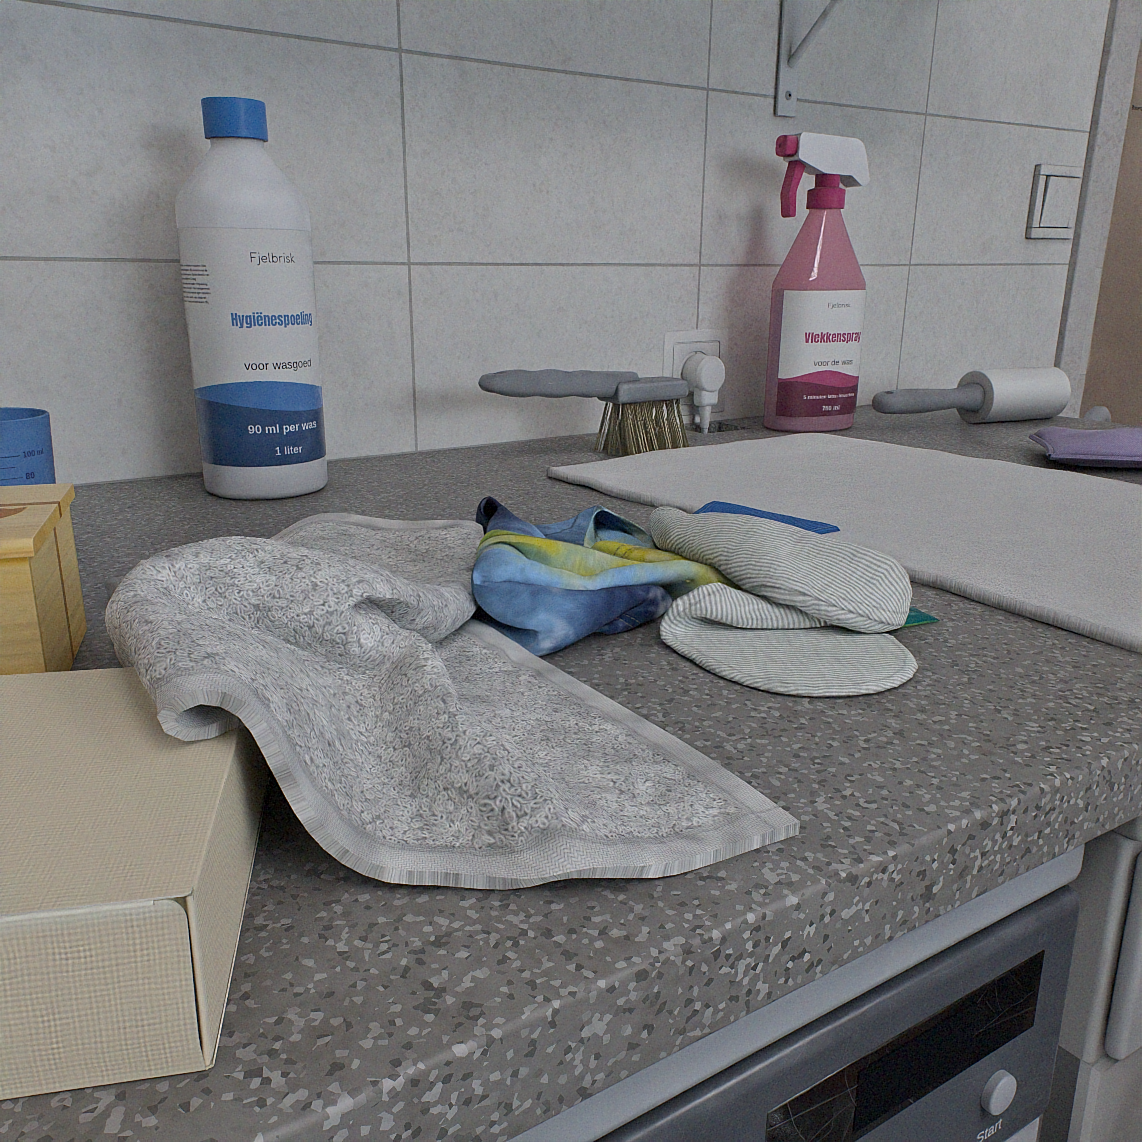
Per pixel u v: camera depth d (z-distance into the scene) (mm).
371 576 327
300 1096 196
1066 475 742
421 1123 207
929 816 296
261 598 312
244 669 256
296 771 250
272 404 660
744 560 447
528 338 886
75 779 233
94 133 672
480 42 799
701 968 244
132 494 692
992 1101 379
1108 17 1217
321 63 738
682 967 240
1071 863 381
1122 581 502
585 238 893
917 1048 346
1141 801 353
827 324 933
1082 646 429
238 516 636
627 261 923
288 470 676
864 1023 327
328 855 275
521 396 765
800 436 904
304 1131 191
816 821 293
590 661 408
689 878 265
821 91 999
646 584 453
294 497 688
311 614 309
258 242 631
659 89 898
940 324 1181
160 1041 197
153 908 190
